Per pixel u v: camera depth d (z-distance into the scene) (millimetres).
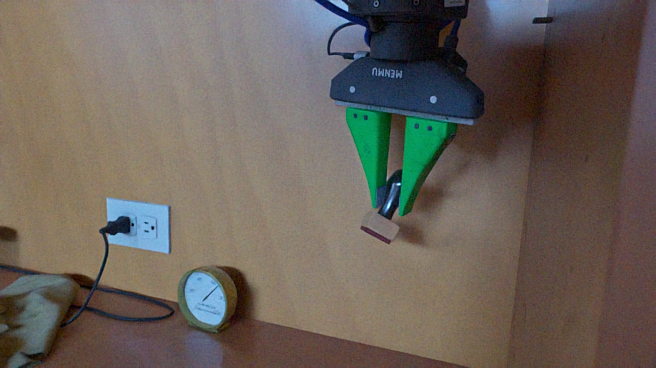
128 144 662
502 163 487
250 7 563
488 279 509
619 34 159
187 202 640
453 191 509
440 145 376
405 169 401
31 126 726
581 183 199
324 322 590
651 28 110
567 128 252
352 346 567
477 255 510
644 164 113
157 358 522
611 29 172
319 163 561
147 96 638
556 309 229
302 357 537
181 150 631
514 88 472
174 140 632
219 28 583
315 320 595
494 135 485
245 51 574
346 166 549
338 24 528
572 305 192
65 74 685
